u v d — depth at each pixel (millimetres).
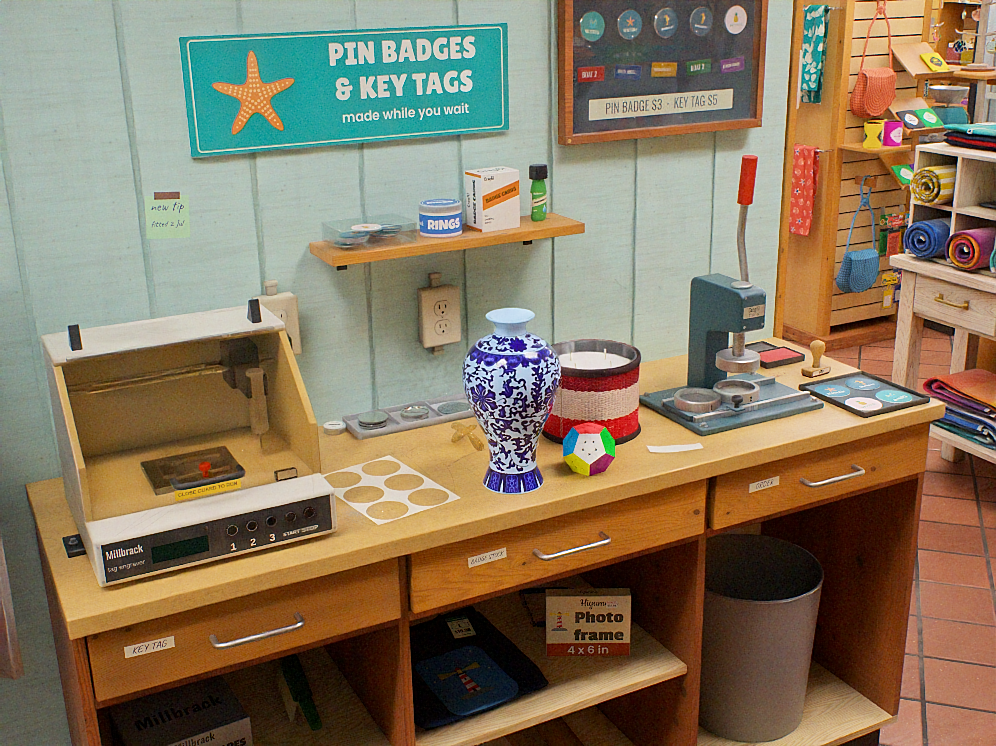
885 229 5281
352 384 2260
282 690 2171
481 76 2190
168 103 1951
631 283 2509
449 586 1877
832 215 5160
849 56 4948
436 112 2169
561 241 2388
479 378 1855
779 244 2667
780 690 2438
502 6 2180
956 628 3091
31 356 1965
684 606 2213
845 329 5447
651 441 2141
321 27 2034
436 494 1942
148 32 1905
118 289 2001
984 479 3978
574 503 1933
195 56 1940
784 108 2558
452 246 2127
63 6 1836
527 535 1921
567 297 2434
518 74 2236
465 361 1893
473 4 2153
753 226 2612
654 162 2439
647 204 2461
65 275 1954
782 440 2133
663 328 2576
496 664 2232
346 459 2090
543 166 2231
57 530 1843
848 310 5376
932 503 3810
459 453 2106
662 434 2172
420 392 2336
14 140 1858
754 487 2132
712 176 2528
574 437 1990
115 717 1970
